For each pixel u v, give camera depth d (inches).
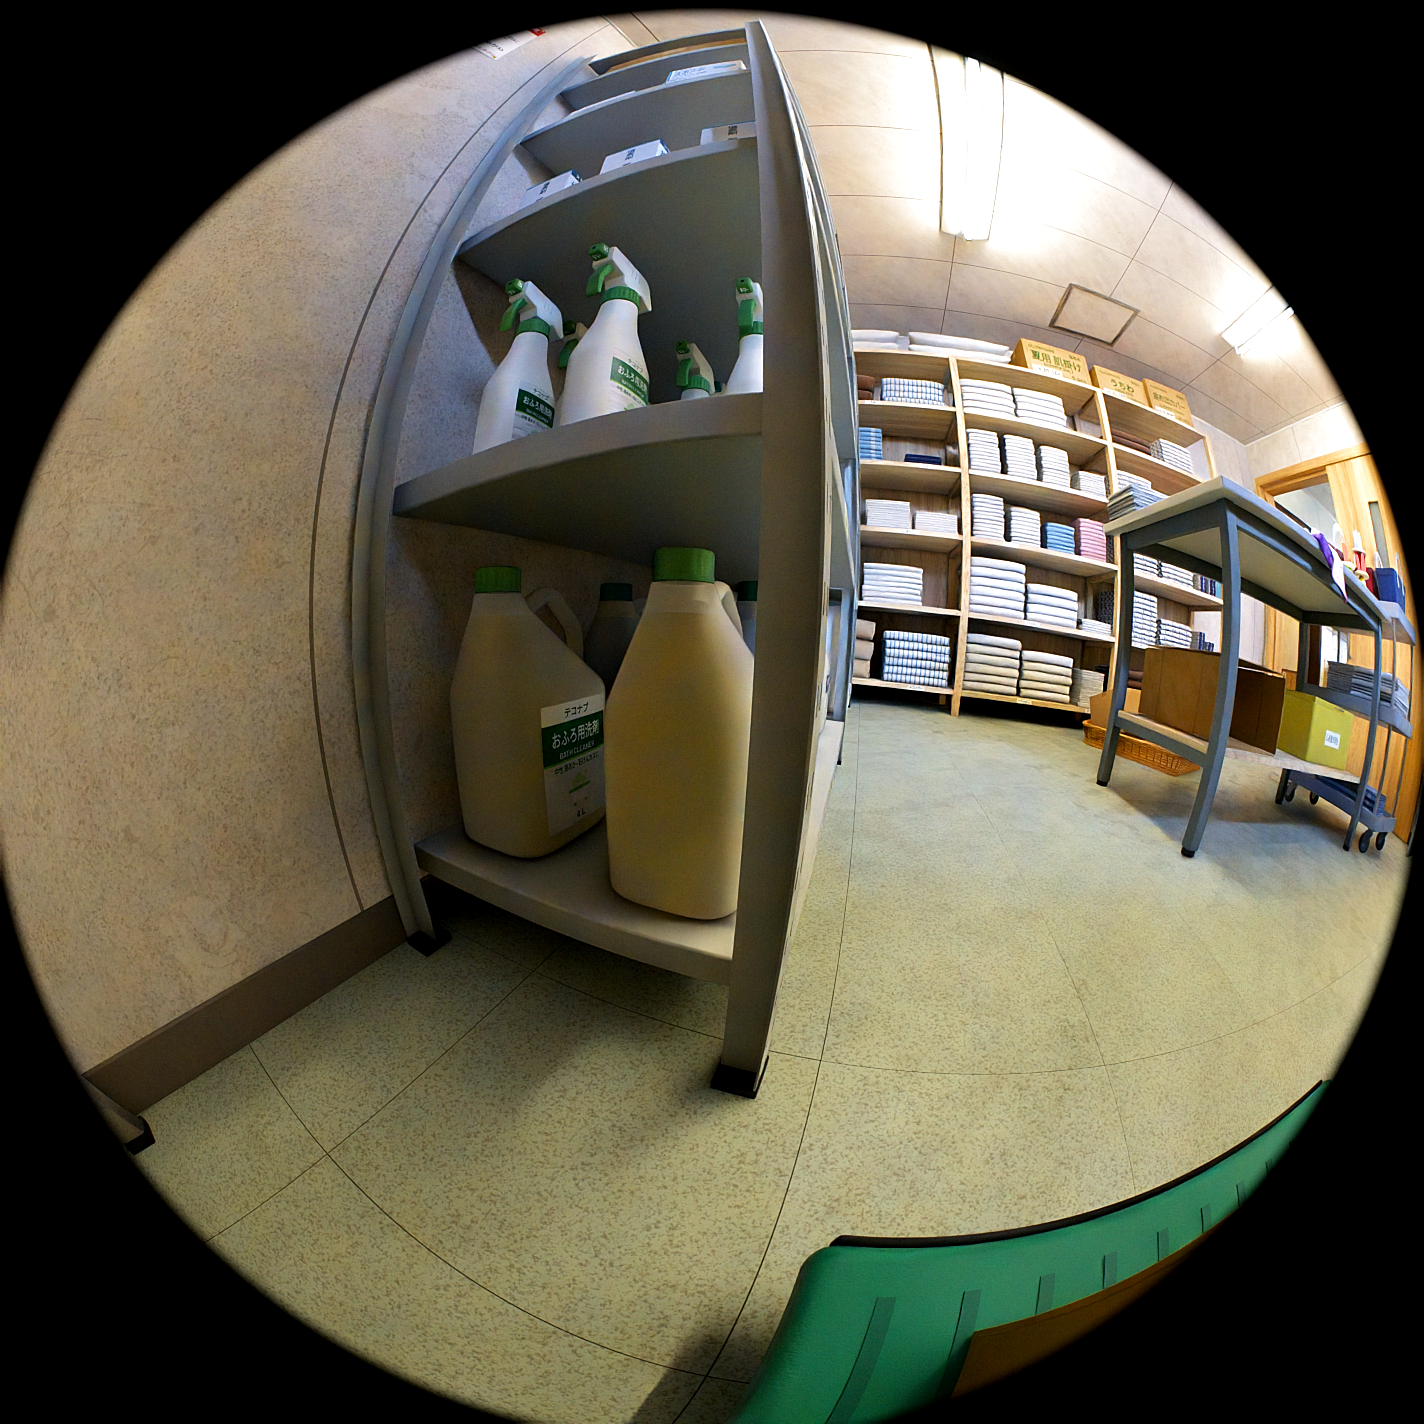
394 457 11.63
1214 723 19.33
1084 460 64.34
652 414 9.37
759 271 13.79
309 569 10.87
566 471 11.25
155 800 5.77
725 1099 10.86
